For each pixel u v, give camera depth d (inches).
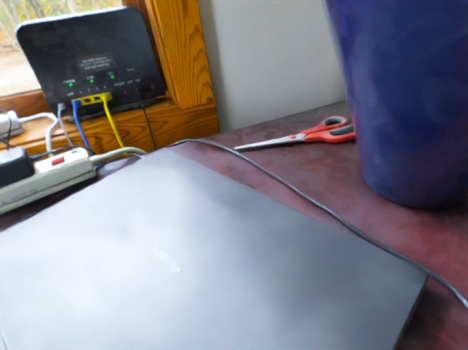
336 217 12.66
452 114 8.87
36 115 24.23
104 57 22.51
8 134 21.49
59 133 22.57
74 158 17.01
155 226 12.52
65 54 21.65
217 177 14.97
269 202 12.93
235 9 22.39
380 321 8.24
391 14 7.74
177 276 10.29
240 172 16.59
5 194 15.35
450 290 9.50
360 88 10.55
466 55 7.45
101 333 8.91
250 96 26.55
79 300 9.96
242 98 26.38
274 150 18.12
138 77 24.01
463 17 6.86
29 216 15.29
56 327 9.25
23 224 13.68
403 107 9.53
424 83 8.54
